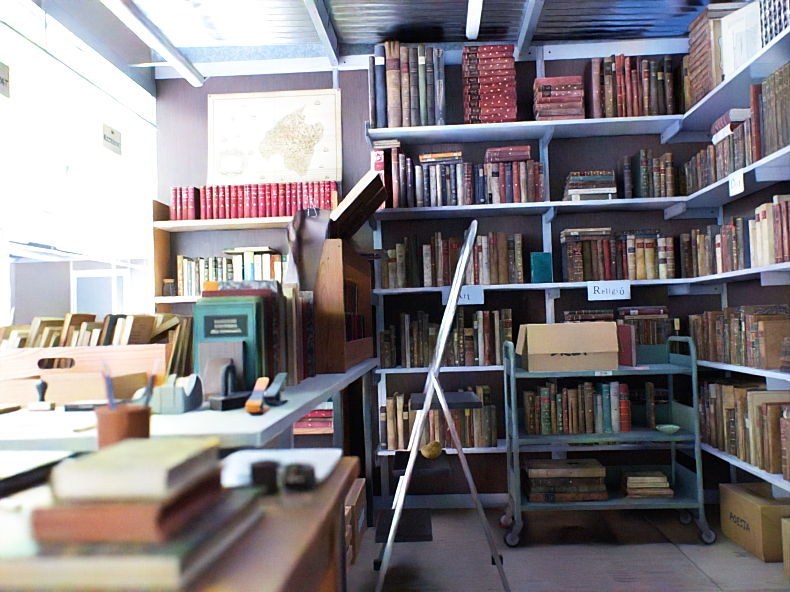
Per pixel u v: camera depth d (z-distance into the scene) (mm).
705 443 3504
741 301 3590
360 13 3641
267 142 3955
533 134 3777
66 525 639
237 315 1824
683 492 3276
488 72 3646
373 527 3522
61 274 13938
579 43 3917
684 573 2771
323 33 3523
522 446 3583
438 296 3885
